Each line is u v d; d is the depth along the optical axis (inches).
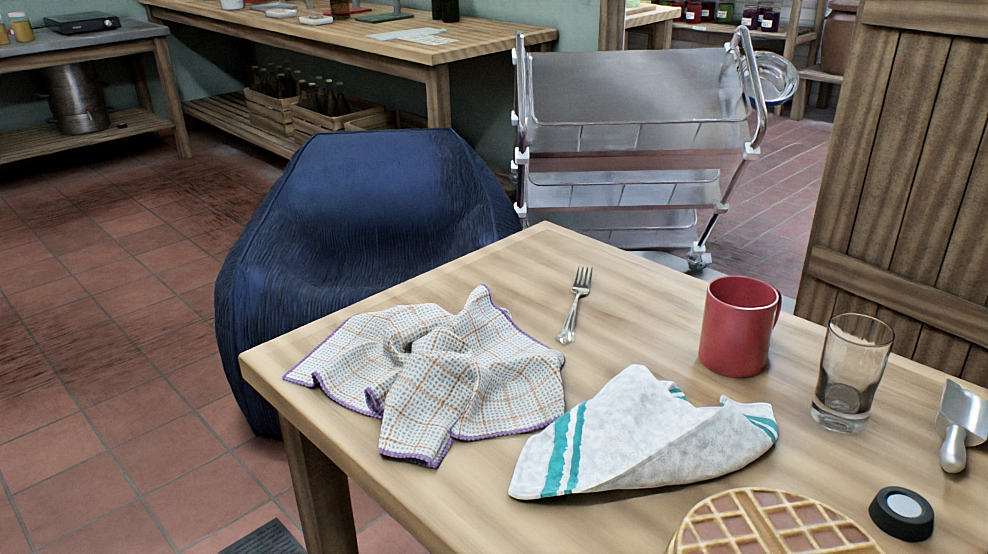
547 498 26.95
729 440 27.40
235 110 166.50
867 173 77.56
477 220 82.22
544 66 86.33
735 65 85.61
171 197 141.48
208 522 66.82
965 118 68.09
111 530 66.26
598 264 43.85
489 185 88.67
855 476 27.56
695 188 92.71
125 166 159.10
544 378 32.11
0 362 91.36
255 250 75.74
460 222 85.82
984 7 63.49
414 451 28.65
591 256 44.84
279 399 33.53
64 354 92.62
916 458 28.34
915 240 75.38
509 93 119.99
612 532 25.44
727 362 32.99
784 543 22.96
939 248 73.58
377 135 90.61
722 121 77.40
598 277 42.36
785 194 134.80
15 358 92.08
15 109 155.80
